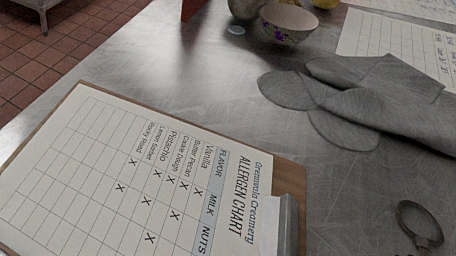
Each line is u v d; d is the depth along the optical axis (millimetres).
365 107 427
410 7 693
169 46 574
